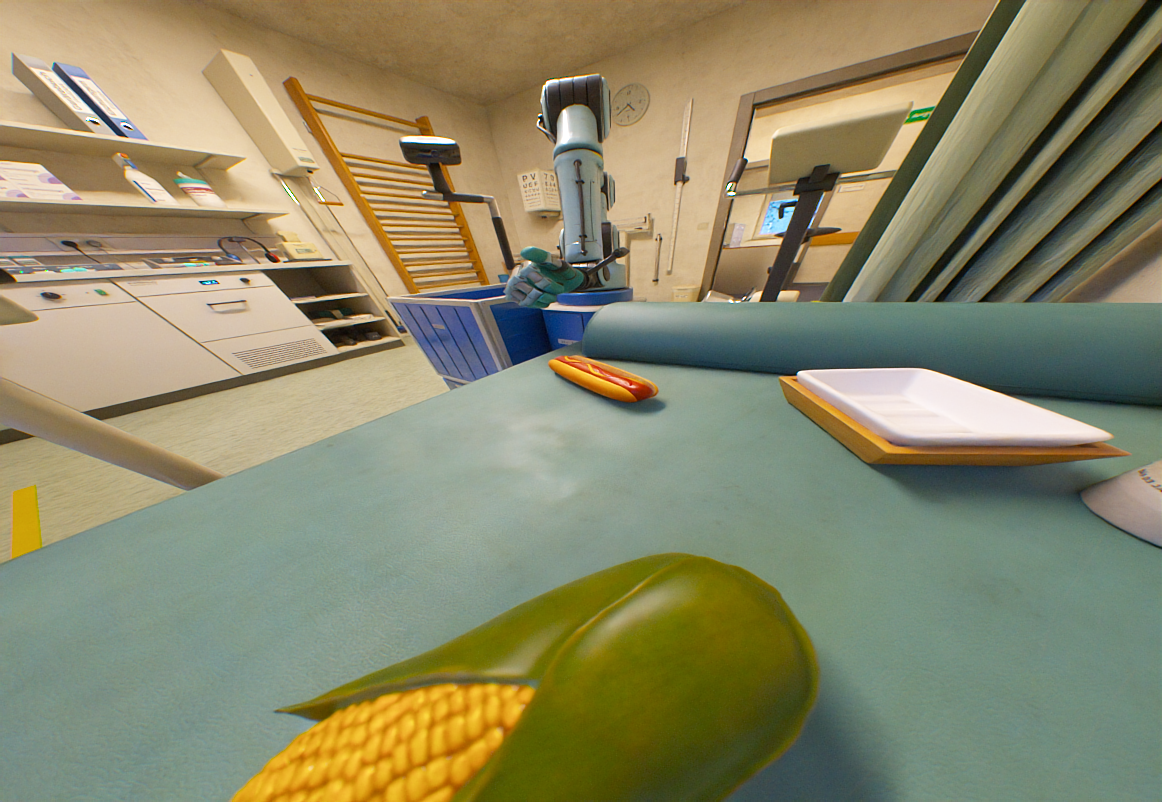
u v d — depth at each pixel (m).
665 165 2.341
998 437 0.150
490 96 2.421
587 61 2.067
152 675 0.109
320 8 1.513
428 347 1.141
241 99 1.531
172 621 0.127
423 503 0.181
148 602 0.135
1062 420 0.160
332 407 1.375
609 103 0.510
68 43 1.263
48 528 0.783
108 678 0.109
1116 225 0.462
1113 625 0.105
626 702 0.064
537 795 0.055
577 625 0.080
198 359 1.522
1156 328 0.215
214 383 1.644
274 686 0.104
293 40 1.690
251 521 0.176
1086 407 0.230
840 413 0.197
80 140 1.244
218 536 0.167
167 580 0.144
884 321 0.277
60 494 0.911
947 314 0.266
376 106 2.060
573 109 0.502
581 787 0.056
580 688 0.066
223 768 0.088
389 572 0.141
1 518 0.829
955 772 0.079
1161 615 0.107
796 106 2.972
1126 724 0.085
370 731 0.067
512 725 0.062
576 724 0.062
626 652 0.071
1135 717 0.086
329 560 0.149
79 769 0.089
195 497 0.199
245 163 1.739
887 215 0.601
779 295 1.092
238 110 1.593
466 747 0.061
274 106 1.550
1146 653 0.098
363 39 1.735
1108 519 0.139
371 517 0.173
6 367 1.151
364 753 0.063
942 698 0.091
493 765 0.057
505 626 0.085
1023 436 0.149
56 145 1.273
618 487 0.183
